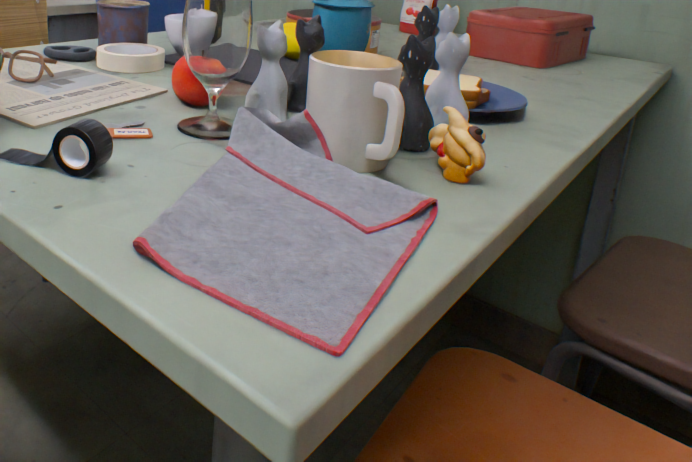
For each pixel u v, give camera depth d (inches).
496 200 18.70
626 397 48.90
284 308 12.50
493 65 40.52
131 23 37.40
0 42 51.31
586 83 36.30
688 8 43.49
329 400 10.42
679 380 28.47
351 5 32.71
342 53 22.39
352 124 19.88
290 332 11.80
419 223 16.64
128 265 14.04
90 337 54.14
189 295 12.99
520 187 19.82
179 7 67.63
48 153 19.15
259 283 13.35
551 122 27.59
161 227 14.81
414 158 22.04
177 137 23.06
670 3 44.18
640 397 48.20
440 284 13.94
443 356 28.11
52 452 42.07
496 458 22.61
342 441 44.20
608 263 37.33
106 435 43.71
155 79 32.05
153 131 23.62
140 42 38.12
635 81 37.58
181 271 13.63
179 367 11.60
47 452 42.05
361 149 20.07
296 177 18.98
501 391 26.06
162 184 18.67
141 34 38.06
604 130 26.93
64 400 46.76
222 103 28.07
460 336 56.81
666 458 22.99
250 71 34.25
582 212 49.96
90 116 25.13
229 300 12.69
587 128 26.92
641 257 38.28
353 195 17.83
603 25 47.31
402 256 14.83
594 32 47.80
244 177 18.85
